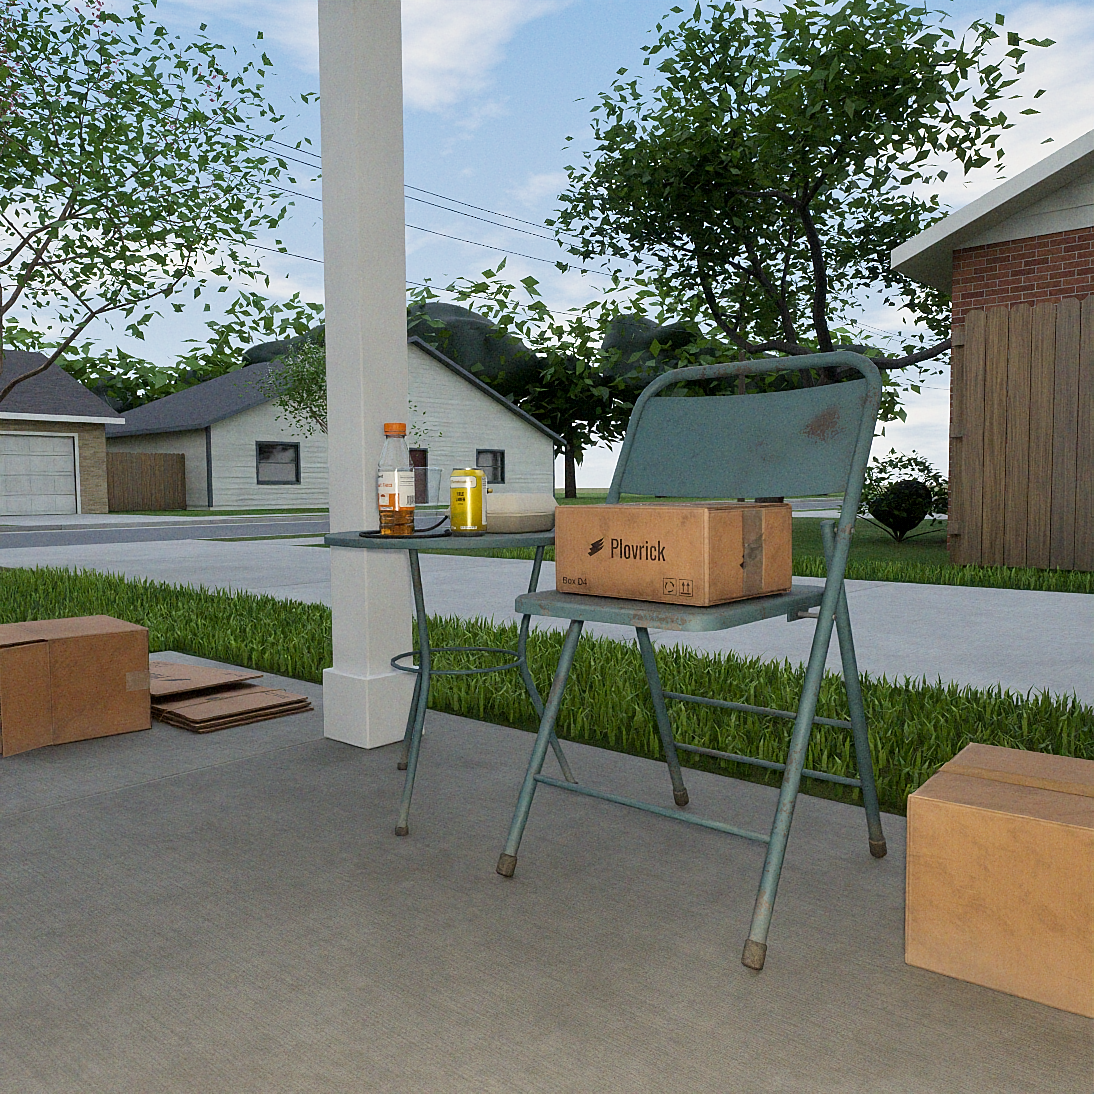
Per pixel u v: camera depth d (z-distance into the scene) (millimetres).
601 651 3353
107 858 1546
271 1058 998
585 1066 979
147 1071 977
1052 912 1078
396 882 1442
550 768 2022
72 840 1627
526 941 1250
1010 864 1101
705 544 1210
